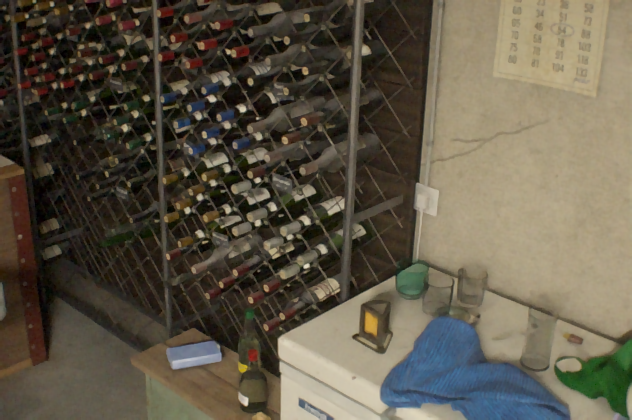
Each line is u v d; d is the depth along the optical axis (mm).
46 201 3757
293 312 2520
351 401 1898
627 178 1990
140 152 2919
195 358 2577
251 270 2728
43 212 4024
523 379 1796
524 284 2291
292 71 2375
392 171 2445
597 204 2067
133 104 2791
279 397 2459
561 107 2063
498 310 2152
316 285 2612
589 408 1759
